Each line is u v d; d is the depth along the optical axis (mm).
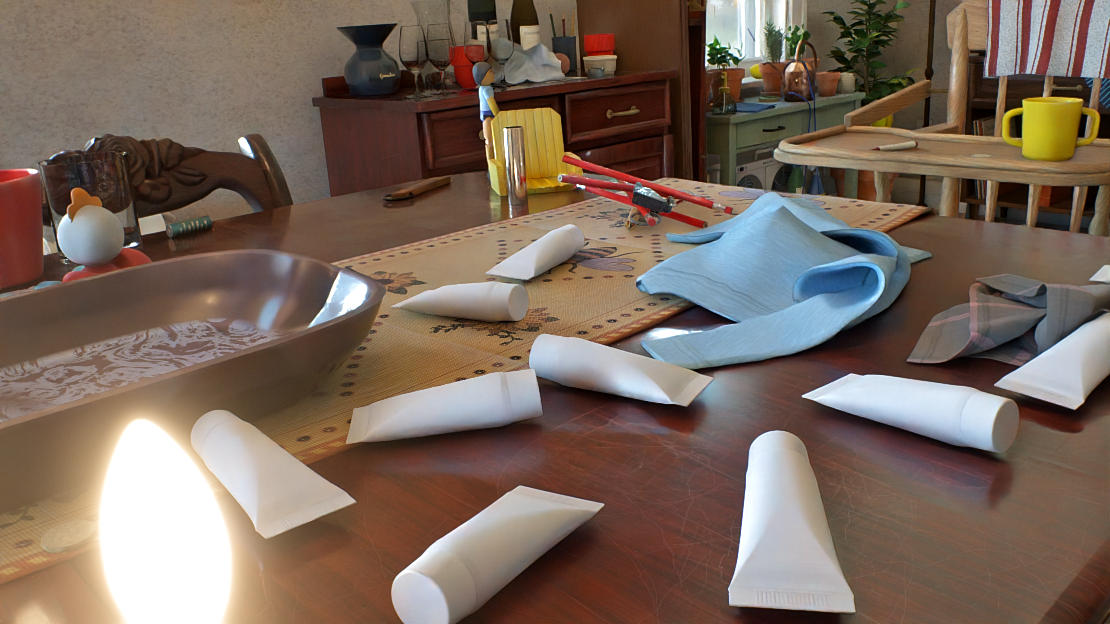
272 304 635
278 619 335
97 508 418
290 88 2268
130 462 265
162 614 272
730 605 317
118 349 606
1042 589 325
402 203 1090
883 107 1500
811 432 456
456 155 2070
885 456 428
